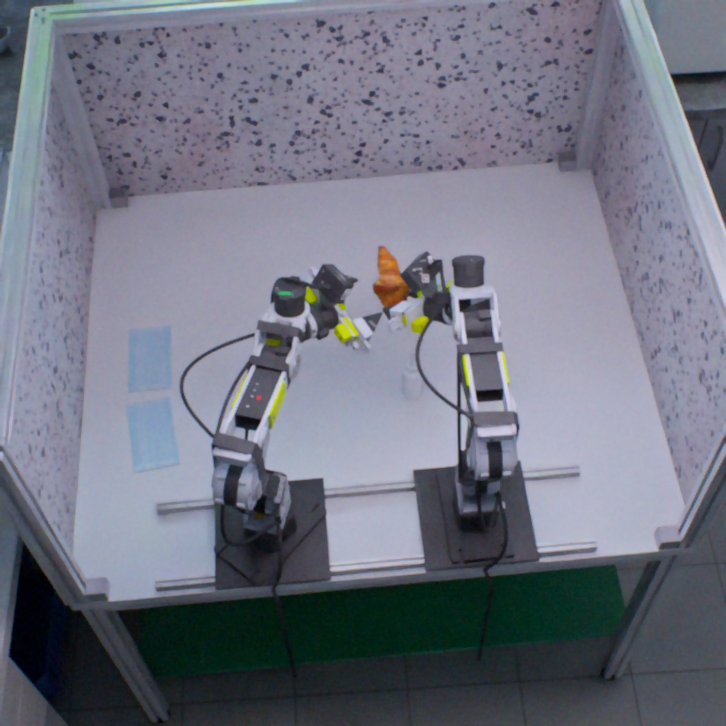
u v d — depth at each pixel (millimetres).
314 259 2646
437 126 2672
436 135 2697
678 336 2202
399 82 2547
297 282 1974
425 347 2493
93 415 2410
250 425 1892
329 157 2727
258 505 2066
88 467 2336
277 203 2751
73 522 2254
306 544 2196
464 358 1902
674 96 2104
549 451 2333
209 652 2737
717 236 1904
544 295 2569
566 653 2955
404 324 2090
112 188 2744
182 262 2650
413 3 2320
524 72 2555
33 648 2992
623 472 2301
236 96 2538
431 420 2383
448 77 2548
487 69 2538
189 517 2264
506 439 1820
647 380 2429
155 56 2424
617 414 2381
